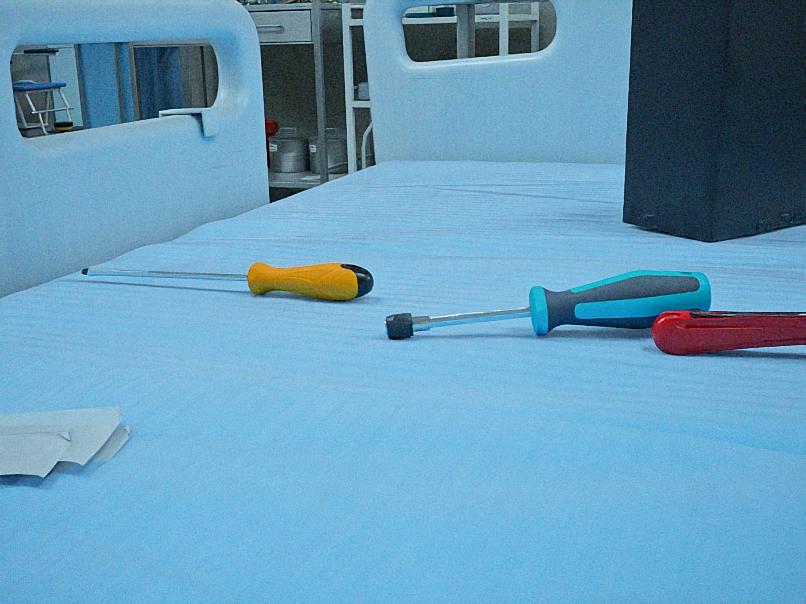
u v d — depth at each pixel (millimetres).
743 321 560
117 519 398
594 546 366
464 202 1076
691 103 837
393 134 1504
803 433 462
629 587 339
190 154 1069
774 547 361
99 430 469
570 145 1410
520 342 599
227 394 526
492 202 1072
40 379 559
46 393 540
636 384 533
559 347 588
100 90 4437
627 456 444
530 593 337
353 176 1296
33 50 6788
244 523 391
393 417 489
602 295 597
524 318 650
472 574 349
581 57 1373
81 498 414
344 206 1077
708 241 847
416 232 929
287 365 579
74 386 546
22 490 422
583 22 1360
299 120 4251
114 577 353
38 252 861
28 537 387
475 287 734
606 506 395
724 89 810
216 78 4346
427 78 1461
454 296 707
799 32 845
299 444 465
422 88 1468
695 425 470
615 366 557
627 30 1341
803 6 840
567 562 356
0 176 813
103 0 923
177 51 4578
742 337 561
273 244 889
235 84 1173
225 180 1140
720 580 342
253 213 1065
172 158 1039
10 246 829
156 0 1000
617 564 354
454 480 427
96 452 460
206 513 400
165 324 660
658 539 369
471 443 459
